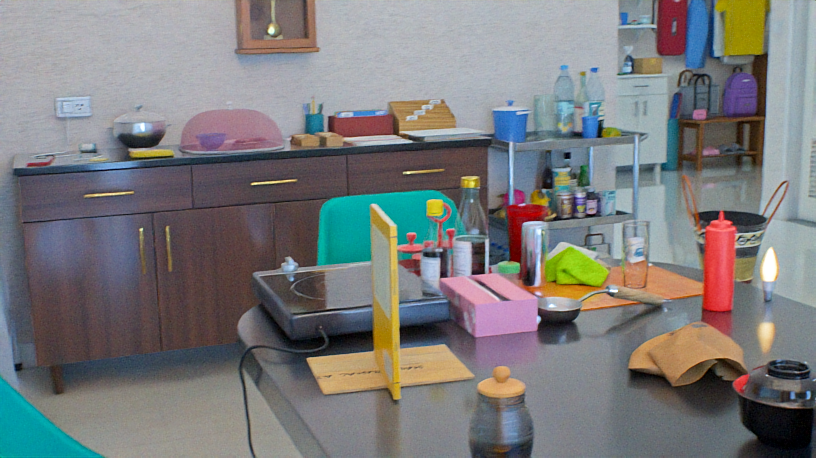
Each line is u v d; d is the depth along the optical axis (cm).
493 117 435.3
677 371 152.1
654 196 762.0
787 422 125.8
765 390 127.7
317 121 411.7
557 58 456.8
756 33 890.2
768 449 129.2
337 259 261.7
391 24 427.0
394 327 146.4
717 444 131.2
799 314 188.2
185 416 345.5
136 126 377.0
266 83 413.2
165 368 395.3
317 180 382.5
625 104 846.3
